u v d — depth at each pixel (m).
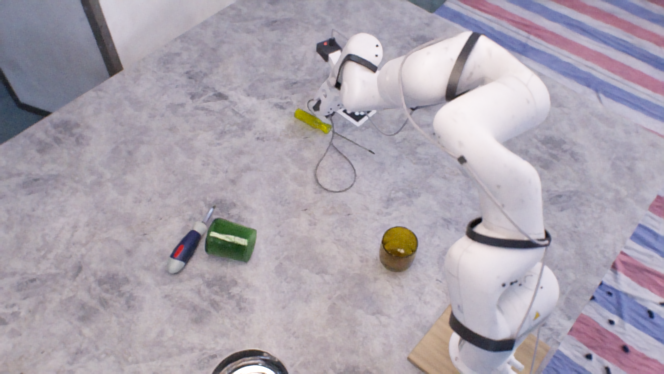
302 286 1.205
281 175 1.373
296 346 1.128
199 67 1.581
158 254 1.236
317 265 1.235
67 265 1.212
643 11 2.977
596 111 1.539
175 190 1.336
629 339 1.915
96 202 1.308
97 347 1.112
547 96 0.782
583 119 1.519
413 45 1.668
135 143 1.414
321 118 1.486
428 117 1.502
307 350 1.124
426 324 1.165
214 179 1.359
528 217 0.777
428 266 1.243
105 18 1.667
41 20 1.728
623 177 1.409
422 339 1.130
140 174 1.359
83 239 1.251
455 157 0.751
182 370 1.092
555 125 1.503
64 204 1.302
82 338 1.121
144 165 1.375
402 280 1.221
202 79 1.554
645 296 2.008
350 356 1.120
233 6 1.743
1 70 2.040
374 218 1.311
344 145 1.435
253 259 1.238
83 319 1.144
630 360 1.873
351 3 1.773
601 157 1.444
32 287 1.180
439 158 1.422
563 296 1.213
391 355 1.125
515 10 2.939
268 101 1.515
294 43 1.654
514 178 0.742
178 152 1.403
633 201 1.367
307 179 1.369
